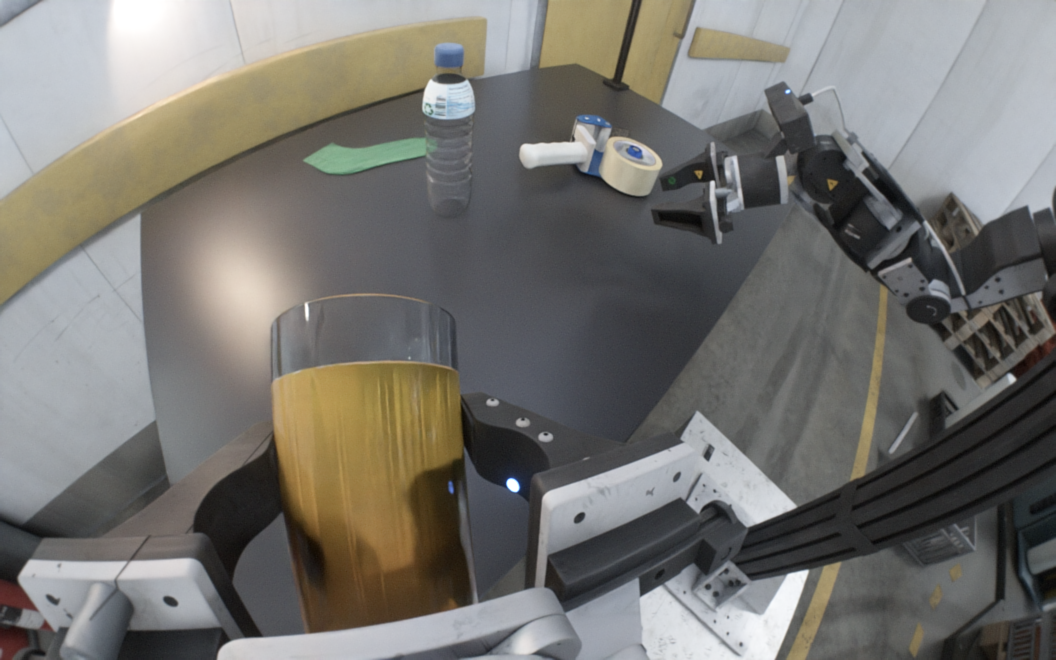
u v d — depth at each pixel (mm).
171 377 301
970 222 1582
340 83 651
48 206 326
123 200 442
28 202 291
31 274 339
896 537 256
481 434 117
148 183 467
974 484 176
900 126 2215
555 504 67
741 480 666
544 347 389
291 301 379
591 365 384
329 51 589
